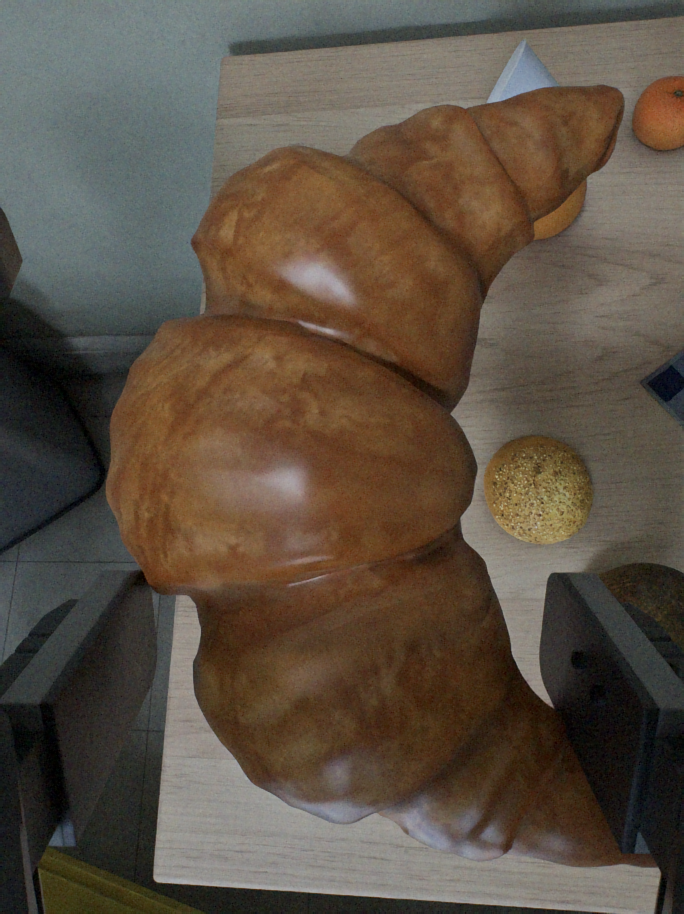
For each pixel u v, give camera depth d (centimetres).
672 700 7.5
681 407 45.3
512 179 10.1
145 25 58.9
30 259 97.0
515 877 39.0
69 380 136.2
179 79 64.6
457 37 56.4
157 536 9.5
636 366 46.6
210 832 41.7
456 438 9.6
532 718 9.6
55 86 65.7
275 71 57.7
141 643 10.7
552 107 10.1
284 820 41.3
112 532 126.0
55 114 69.3
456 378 10.2
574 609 9.7
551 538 42.1
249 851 41.1
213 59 62.3
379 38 59.7
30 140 73.1
